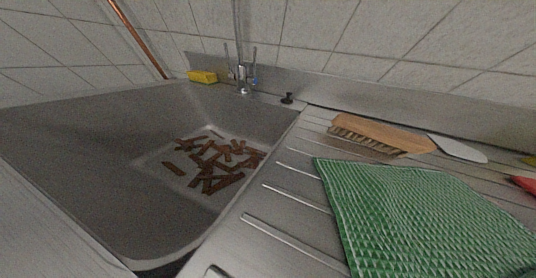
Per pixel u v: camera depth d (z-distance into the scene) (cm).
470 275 8.7
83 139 27.0
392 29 19.5
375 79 25.8
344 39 22.6
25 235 7.9
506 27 15.8
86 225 8.8
